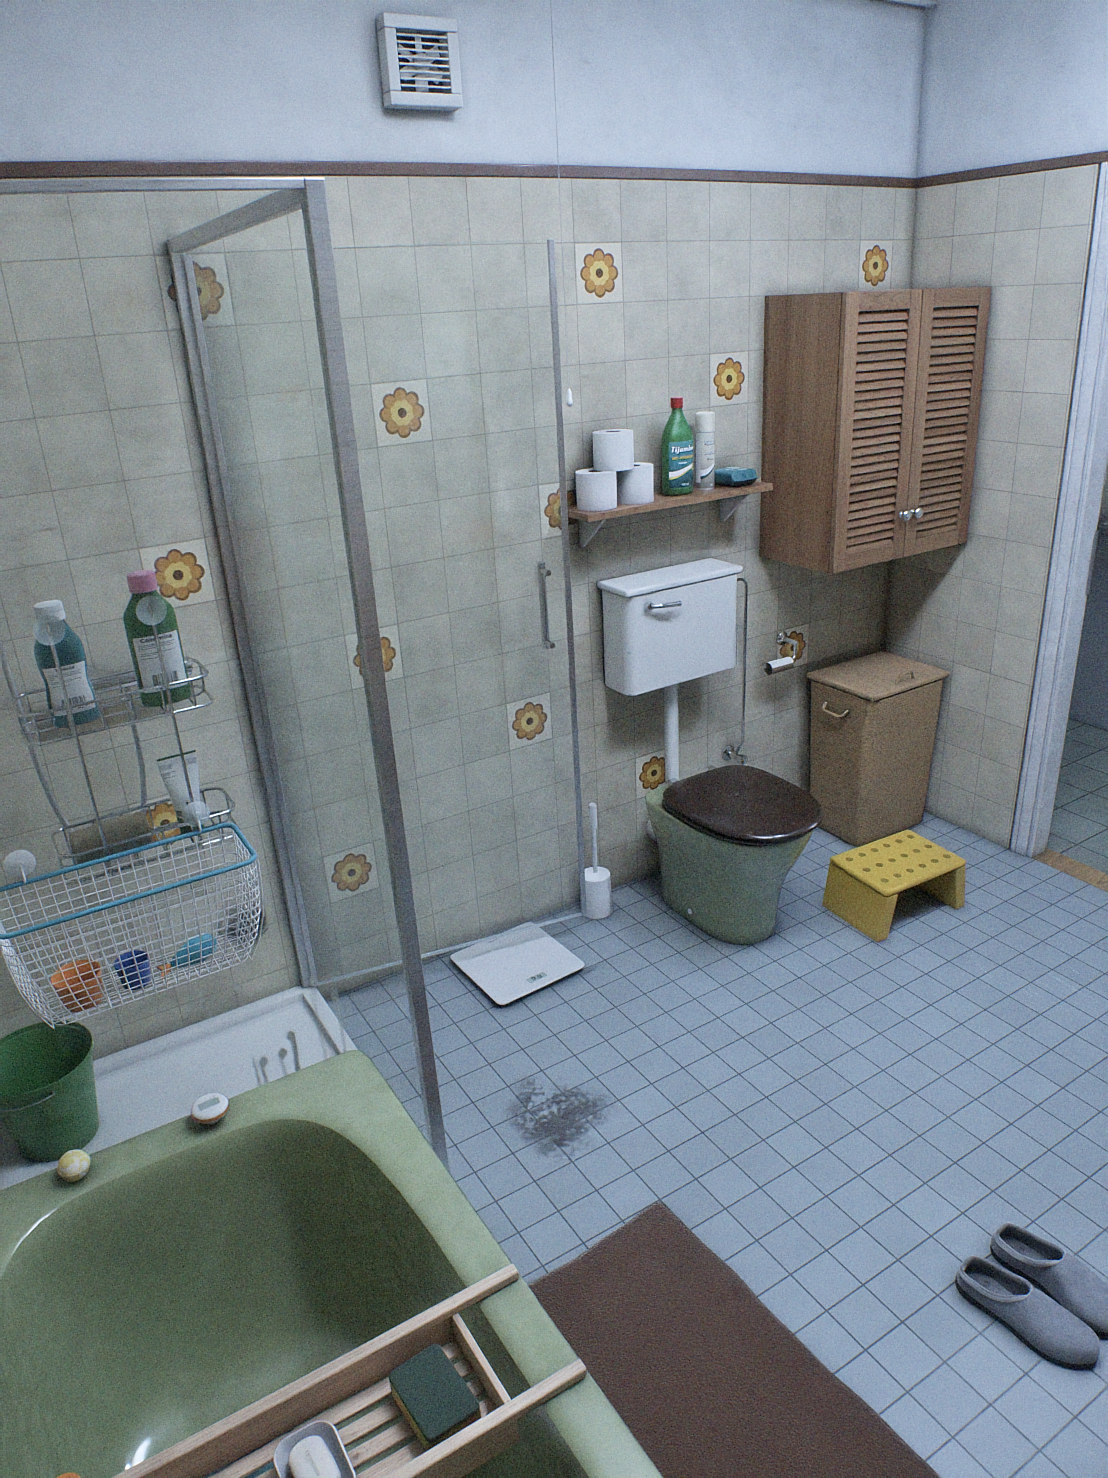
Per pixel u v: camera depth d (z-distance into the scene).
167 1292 1.634
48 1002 1.408
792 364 2.894
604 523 2.873
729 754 3.410
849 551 2.986
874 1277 1.957
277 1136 1.675
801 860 3.448
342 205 2.227
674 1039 2.644
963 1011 2.676
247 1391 1.644
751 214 2.803
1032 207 2.787
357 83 2.169
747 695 3.397
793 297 2.825
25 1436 1.320
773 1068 2.522
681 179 2.649
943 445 3.067
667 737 3.154
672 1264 2.006
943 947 2.945
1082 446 2.849
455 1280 1.391
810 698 3.570
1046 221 2.764
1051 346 2.851
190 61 1.990
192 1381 1.634
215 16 1.986
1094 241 2.660
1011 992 2.736
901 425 2.932
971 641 3.356
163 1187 1.605
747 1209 2.129
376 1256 1.658
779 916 3.144
